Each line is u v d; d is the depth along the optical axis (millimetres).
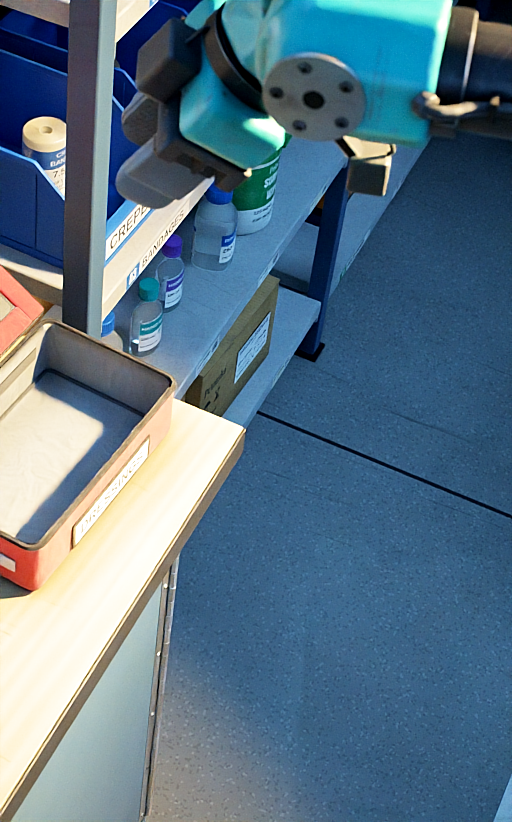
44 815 1385
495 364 2699
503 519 2451
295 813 2044
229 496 2419
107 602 1212
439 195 3018
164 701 2144
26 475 1287
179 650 2207
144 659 1535
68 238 1414
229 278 2061
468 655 2258
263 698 2166
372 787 2085
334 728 2145
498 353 2720
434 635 2277
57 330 1332
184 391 1932
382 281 2818
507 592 2348
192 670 2186
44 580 1203
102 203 1392
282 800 2056
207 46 792
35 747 1114
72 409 1345
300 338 2499
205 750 2097
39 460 1300
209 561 2326
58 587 1217
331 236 2449
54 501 1271
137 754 1689
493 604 2329
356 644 2250
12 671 1157
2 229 1539
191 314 2004
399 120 690
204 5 828
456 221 2967
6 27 1636
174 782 2056
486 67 681
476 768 2124
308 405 2577
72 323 1493
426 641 2267
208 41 792
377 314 2754
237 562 2330
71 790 1450
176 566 1479
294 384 2608
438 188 3033
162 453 1328
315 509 2421
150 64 808
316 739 2129
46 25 1730
